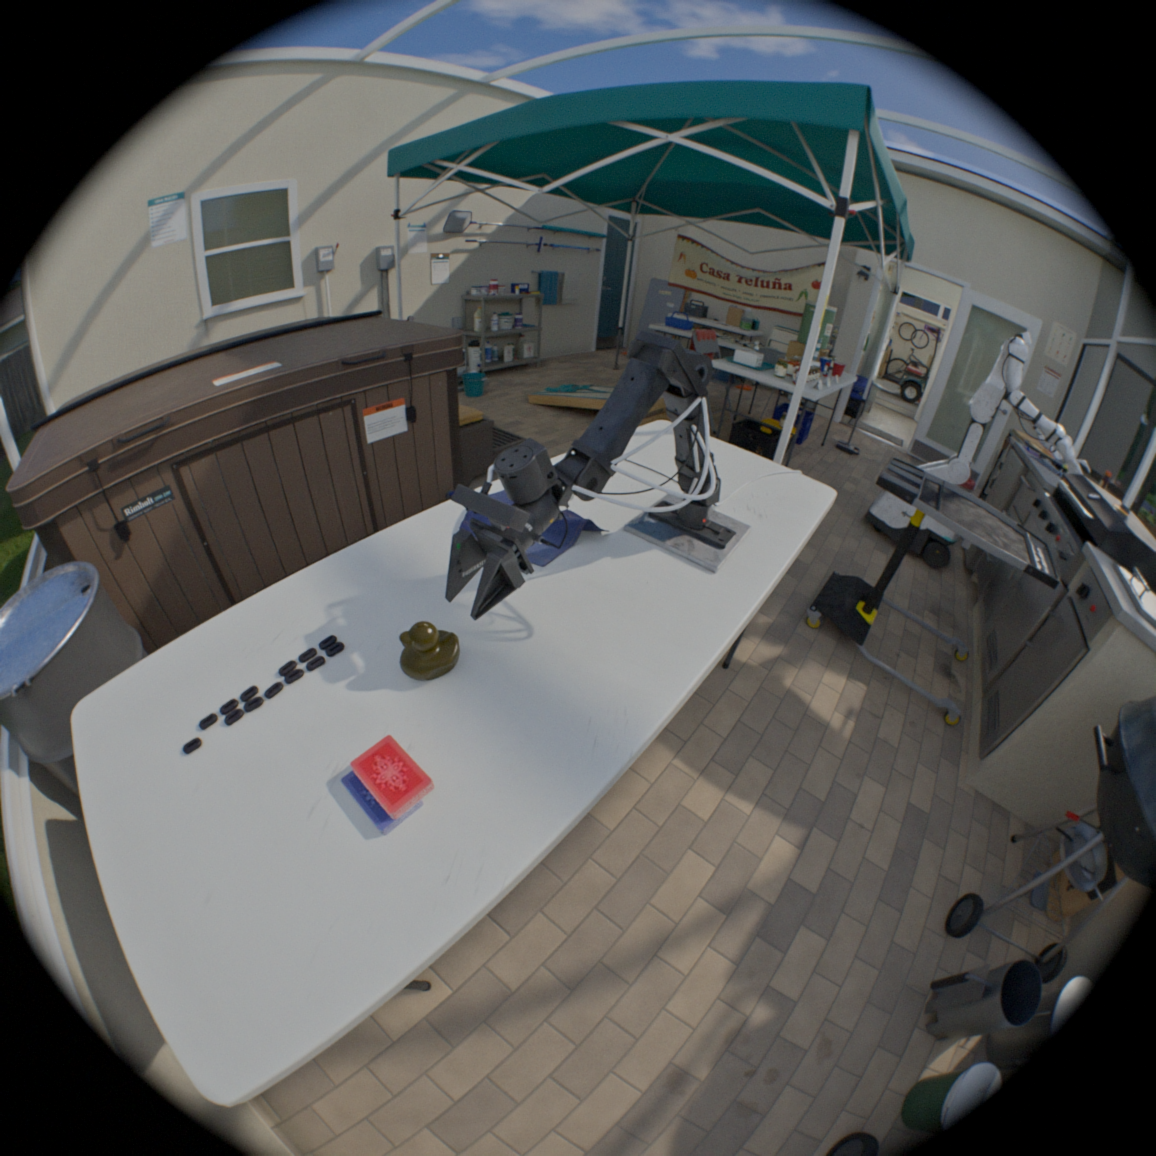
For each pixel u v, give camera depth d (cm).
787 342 501.6
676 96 107.3
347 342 159.5
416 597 74.1
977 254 265.3
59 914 38.5
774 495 116.0
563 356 565.4
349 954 33.4
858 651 177.0
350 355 141.9
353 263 308.7
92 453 84.3
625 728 58.1
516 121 149.0
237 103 142.9
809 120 88.1
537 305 493.7
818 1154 43.6
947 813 117.1
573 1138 54.1
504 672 63.7
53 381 162.0
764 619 188.4
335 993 30.0
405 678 61.2
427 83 232.1
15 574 160.7
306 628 66.2
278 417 135.0
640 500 105.5
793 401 156.4
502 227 393.8
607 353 607.3
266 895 35.9
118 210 133.4
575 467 65.6
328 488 166.4
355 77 189.1
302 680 58.6
